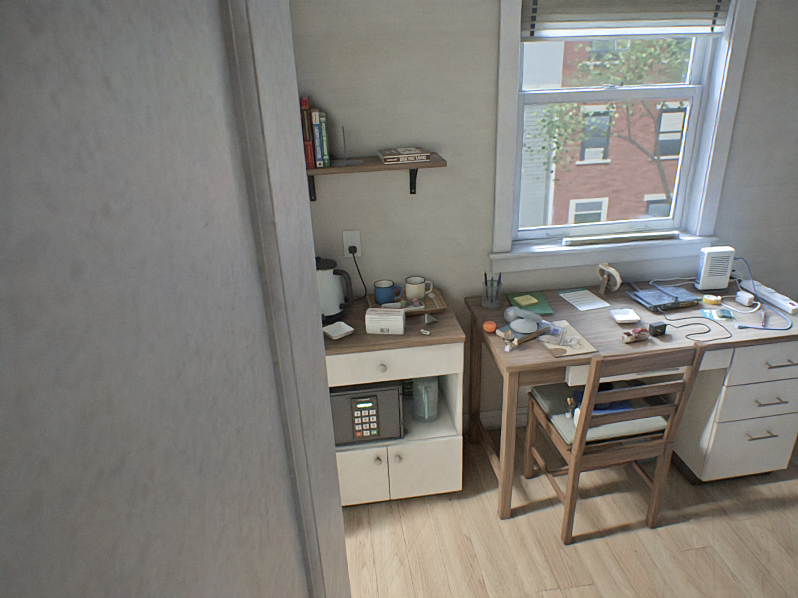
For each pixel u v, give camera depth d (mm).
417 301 2212
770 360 2078
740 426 2193
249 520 279
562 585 1964
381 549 2138
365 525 2250
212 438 233
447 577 2013
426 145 2181
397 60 2041
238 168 305
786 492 2317
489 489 2409
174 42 205
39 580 125
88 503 145
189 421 210
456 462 2258
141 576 170
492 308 2332
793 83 2289
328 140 2121
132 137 173
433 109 2129
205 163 233
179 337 204
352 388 2102
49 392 131
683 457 2409
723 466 2271
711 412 2195
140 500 172
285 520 352
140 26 179
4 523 115
